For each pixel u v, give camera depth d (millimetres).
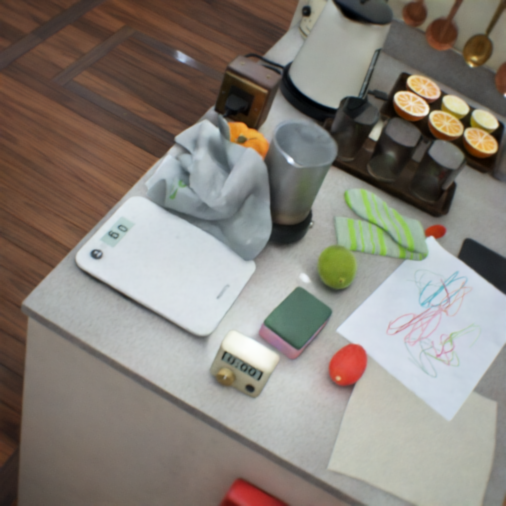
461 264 1267
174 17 3055
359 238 1233
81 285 1030
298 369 1040
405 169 1400
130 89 2669
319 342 1081
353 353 1025
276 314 1051
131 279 1038
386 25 1314
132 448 1127
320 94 1392
